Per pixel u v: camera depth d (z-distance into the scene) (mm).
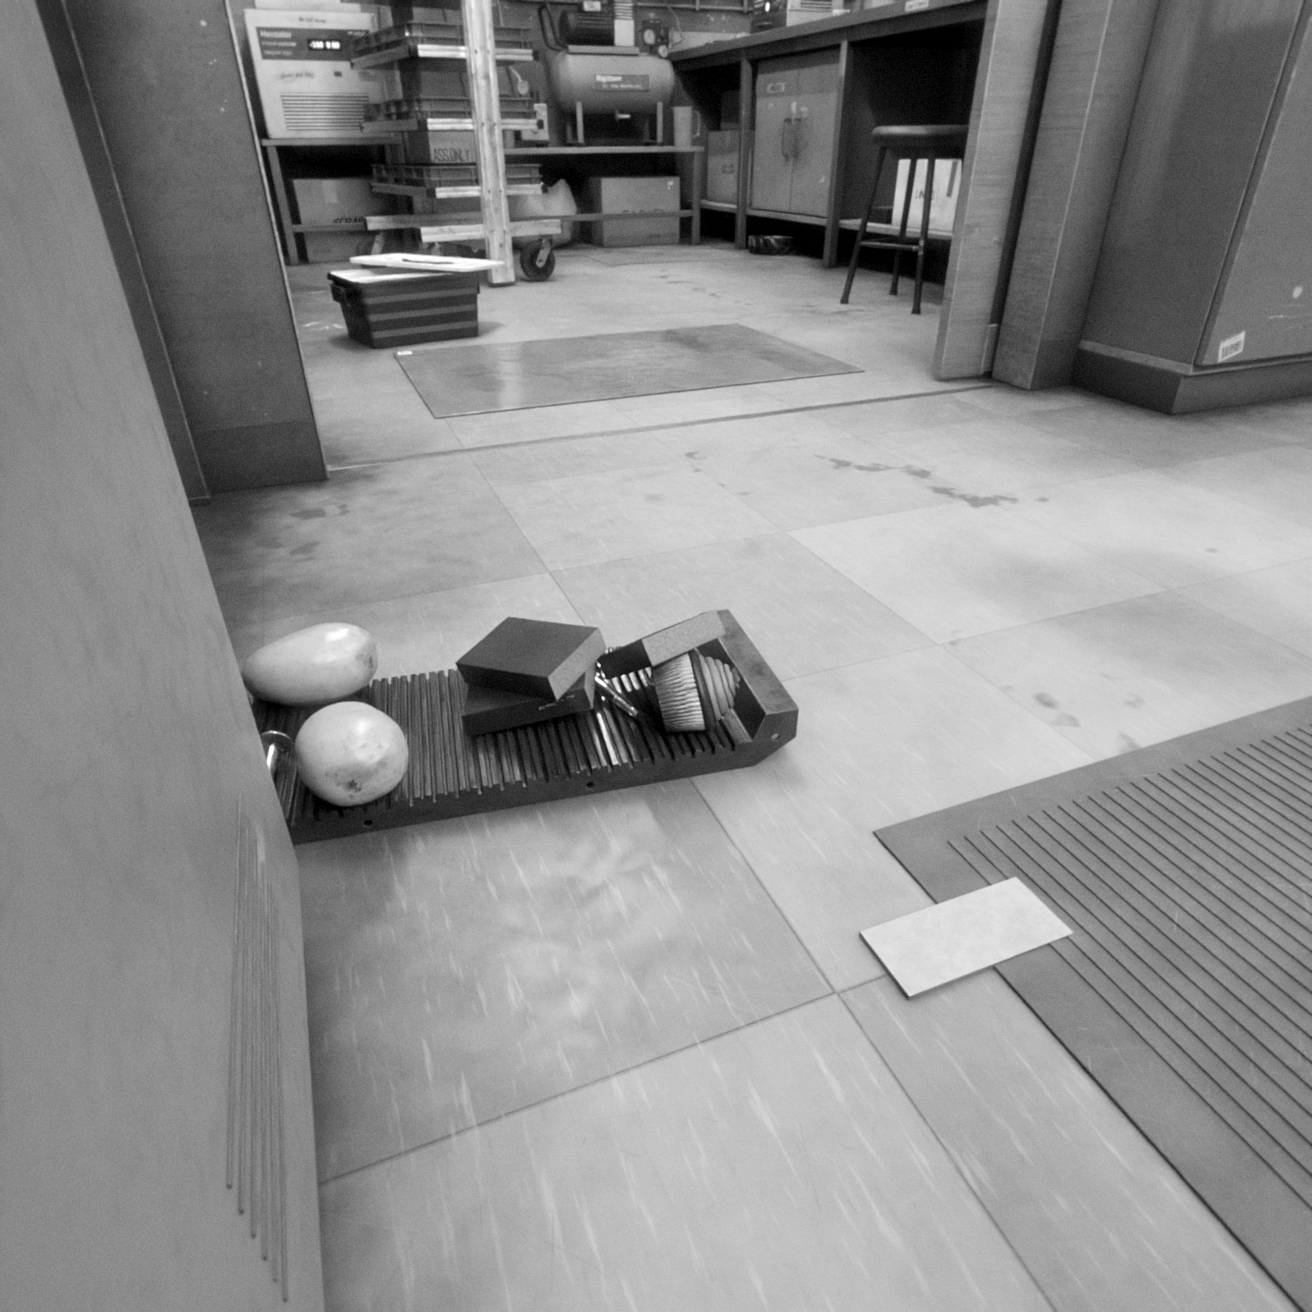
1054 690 762
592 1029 475
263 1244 233
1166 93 1402
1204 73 1340
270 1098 281
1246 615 877
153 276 1067
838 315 2394
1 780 137
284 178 3765
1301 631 848
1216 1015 474
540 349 2016
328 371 1857
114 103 977
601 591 937
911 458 1318
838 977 503
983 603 905
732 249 3868
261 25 3106
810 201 3363
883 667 797
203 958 235
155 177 1021
